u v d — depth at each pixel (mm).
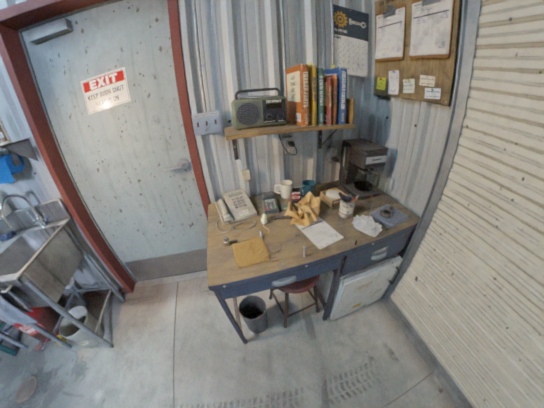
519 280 398
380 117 1118
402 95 854
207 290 1435
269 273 708
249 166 1159
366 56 956
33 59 482
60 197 827
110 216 1101
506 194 449
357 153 1018
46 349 737
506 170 436
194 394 755
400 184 1087
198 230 1383
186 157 1102
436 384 665
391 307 1179
